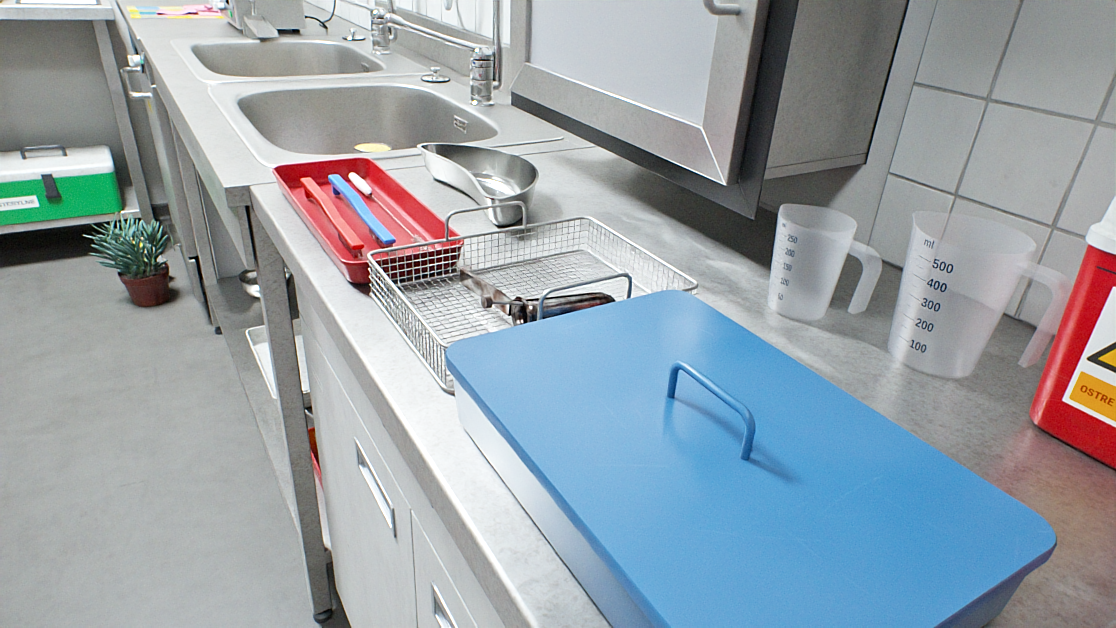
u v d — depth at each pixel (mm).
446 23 1777
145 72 1996
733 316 709
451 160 1043
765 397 479
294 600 1446
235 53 1956
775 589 338
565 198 990
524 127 1313
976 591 345
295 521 1392
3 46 2615
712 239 887
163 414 1943
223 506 1660
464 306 687
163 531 1586
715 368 507
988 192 734
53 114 2774
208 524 1610
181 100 1344
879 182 846
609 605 375
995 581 351
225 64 1950
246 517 1633
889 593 340
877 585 344
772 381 497
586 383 481
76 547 1536
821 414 465
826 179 909
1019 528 384
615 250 839
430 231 838
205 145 1107
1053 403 552
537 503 429
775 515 381
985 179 734
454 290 725
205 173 1264
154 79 1952
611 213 948
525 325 546
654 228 909
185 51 1763
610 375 491
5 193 2491
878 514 387
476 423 491
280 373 1123
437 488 483
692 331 553
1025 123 692
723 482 402
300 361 1881
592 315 566
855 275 814
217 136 1153
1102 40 627
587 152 1199
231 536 1583
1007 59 694
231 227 1087
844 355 655
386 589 927
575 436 430
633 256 826
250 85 1477
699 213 967
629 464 411
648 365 506
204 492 1696
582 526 370
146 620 1390
